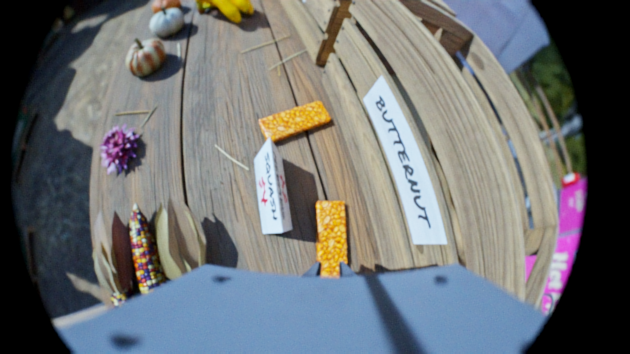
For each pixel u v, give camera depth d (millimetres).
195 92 295
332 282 73
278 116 293
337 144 314
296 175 285
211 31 353
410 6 183
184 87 296
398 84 235
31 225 549
